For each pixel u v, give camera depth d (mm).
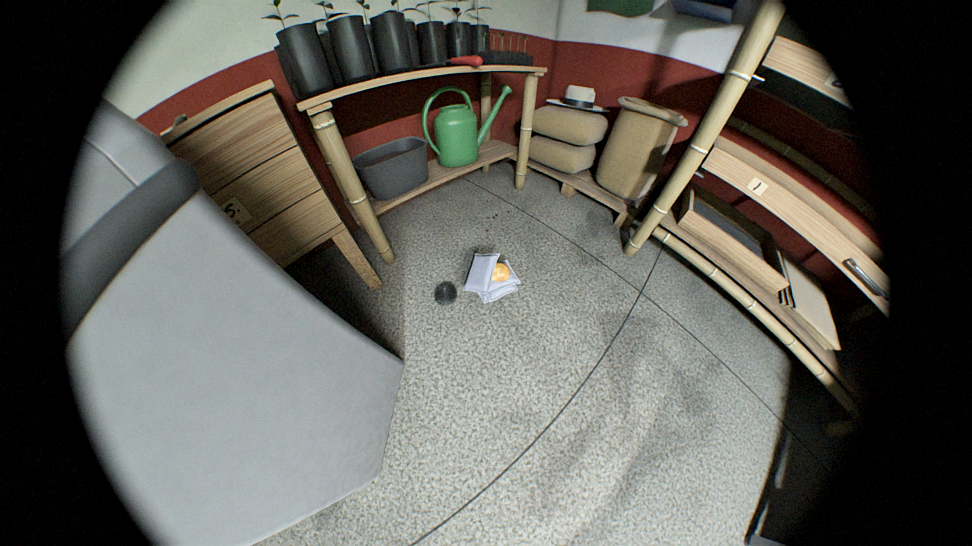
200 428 87
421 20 492
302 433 201
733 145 525
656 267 763
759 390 402
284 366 189
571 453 425
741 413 380
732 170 354
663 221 633
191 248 92
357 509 346
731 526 203
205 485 74
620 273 751
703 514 252
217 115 180
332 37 295
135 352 52
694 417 417
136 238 53
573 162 921
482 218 964
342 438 282
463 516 351
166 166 63
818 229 208
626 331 610
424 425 486
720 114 290
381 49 386
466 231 913
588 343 599
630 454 399
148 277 63
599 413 476
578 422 469
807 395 320
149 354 61
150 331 63
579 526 313
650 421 439
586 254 815
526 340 619
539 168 1086
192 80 213
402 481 399
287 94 423
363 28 311
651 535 261
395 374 510
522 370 567
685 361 523
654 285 710
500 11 595
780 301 390
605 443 427
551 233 892
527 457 430
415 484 396
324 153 596
